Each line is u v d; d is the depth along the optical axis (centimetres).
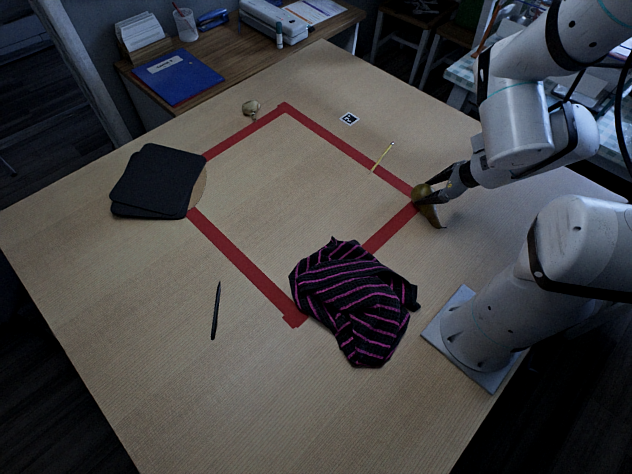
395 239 88.9
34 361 151.2
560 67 50.1
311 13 161.0
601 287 40.8
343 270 79.1
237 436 65.4
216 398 68.9
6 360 151.4
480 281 82.8
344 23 156.5
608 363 152.0
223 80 132.6
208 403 68.4
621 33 43.6
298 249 87.2
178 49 142.9
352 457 63.7
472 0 200.5
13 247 87.1
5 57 236.6
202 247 87.4
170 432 65.7
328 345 74.5
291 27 141.3
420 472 62.6
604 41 45.0
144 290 81.1
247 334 75.7
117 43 134.0
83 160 215.2
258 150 105.8
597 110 123.9
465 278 83.2
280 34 140.4
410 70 267.6
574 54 47.7
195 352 73.6
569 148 57.3
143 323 76.9
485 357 67.9
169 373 71.3
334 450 64.3
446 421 66.9
